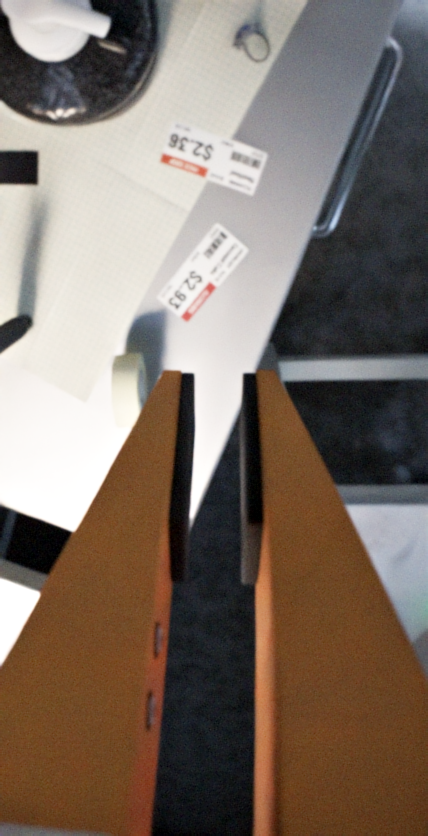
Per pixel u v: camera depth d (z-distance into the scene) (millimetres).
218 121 437
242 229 470
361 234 1185
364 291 1232
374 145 1107
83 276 508
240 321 501
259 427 88
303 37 401
